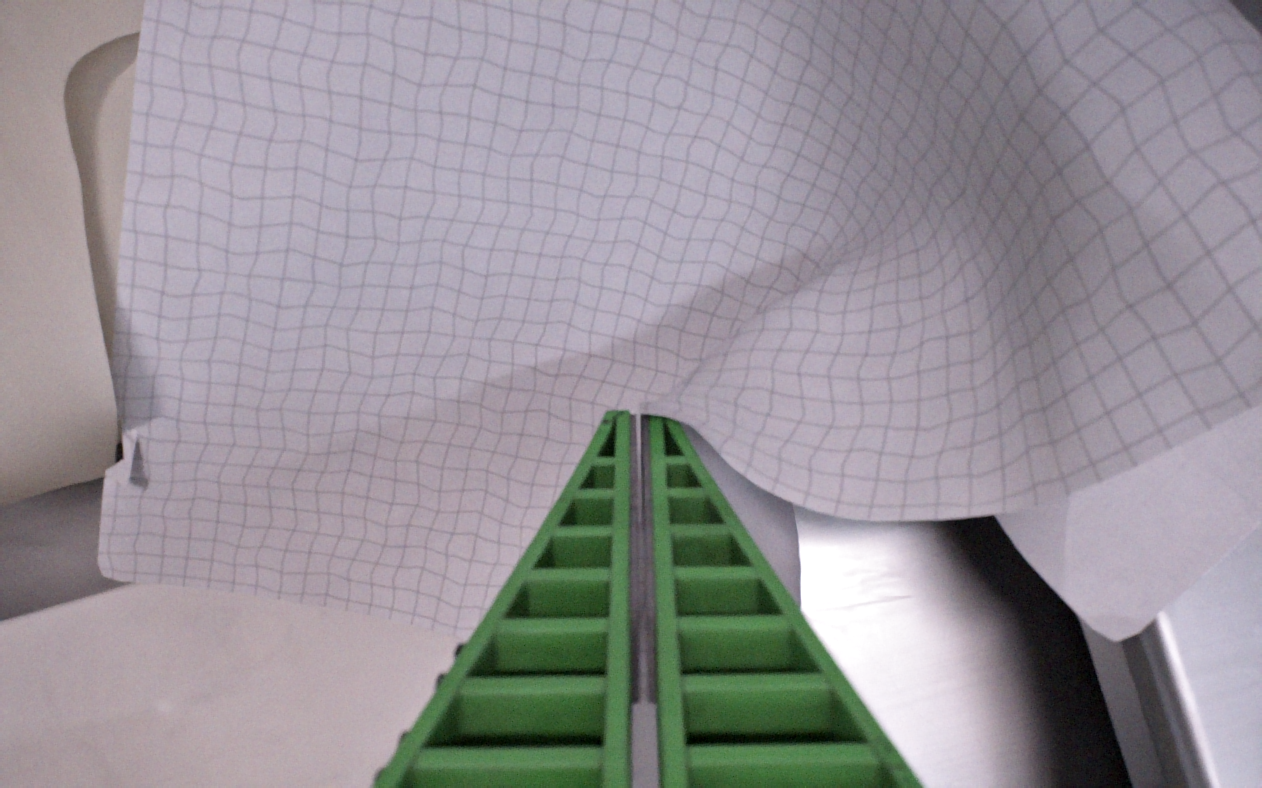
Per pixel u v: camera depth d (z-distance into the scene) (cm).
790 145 19.9
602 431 16.4
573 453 22.9
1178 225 11.9
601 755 9.5
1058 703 23.9
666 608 11.7
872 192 19.0
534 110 19.5
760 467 16.3
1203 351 11.8
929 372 16.6
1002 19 13.4
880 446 16.4
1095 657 17.2
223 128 17.7
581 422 22.8
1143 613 15.3
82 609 24.0
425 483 22.7
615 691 10.3
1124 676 16.1
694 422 16.6
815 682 10.4
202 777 23.4
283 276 19.1
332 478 22.2
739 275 22.0
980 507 14.6
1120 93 12.3
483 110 19.1
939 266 17.1
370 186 18.9
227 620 23.7
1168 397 12.2
